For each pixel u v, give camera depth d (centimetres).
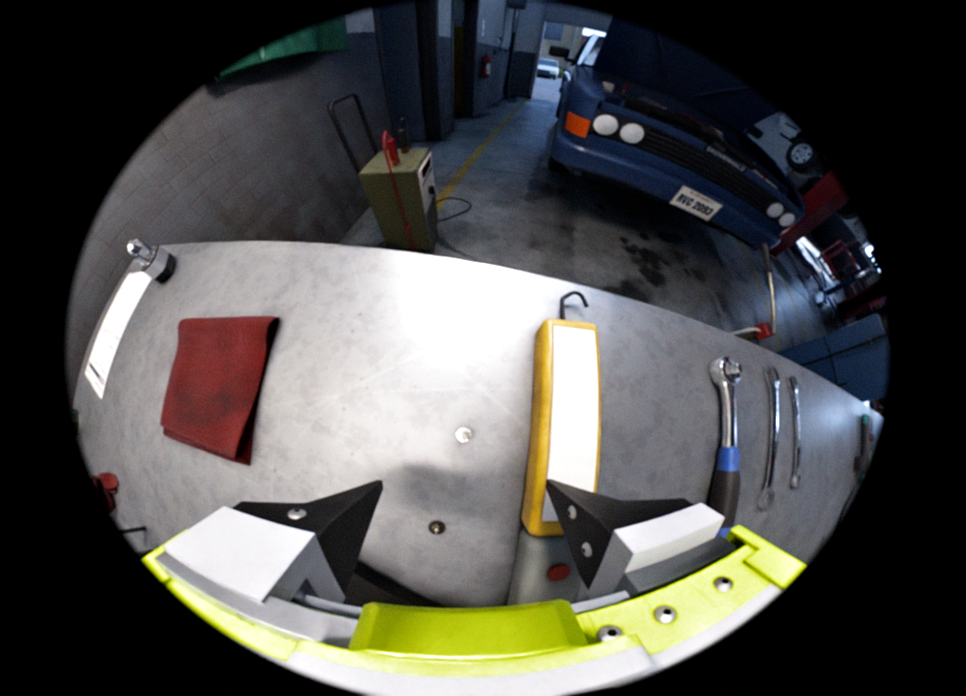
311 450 14.7
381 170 73.1
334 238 130.6
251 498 12.7
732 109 58.8
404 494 14.1
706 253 155.3
